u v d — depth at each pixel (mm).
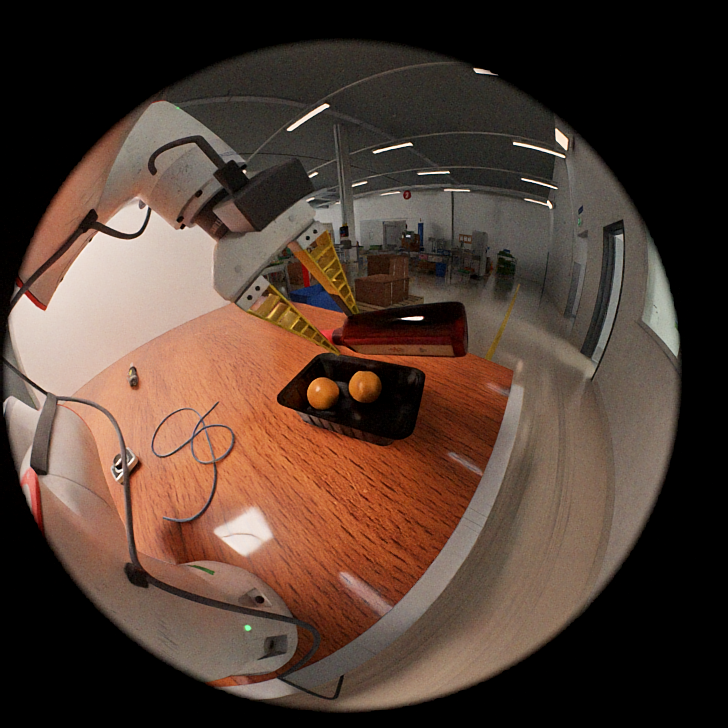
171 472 227
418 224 11064
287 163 63
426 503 193
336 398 311
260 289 159
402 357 439
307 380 336
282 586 126
